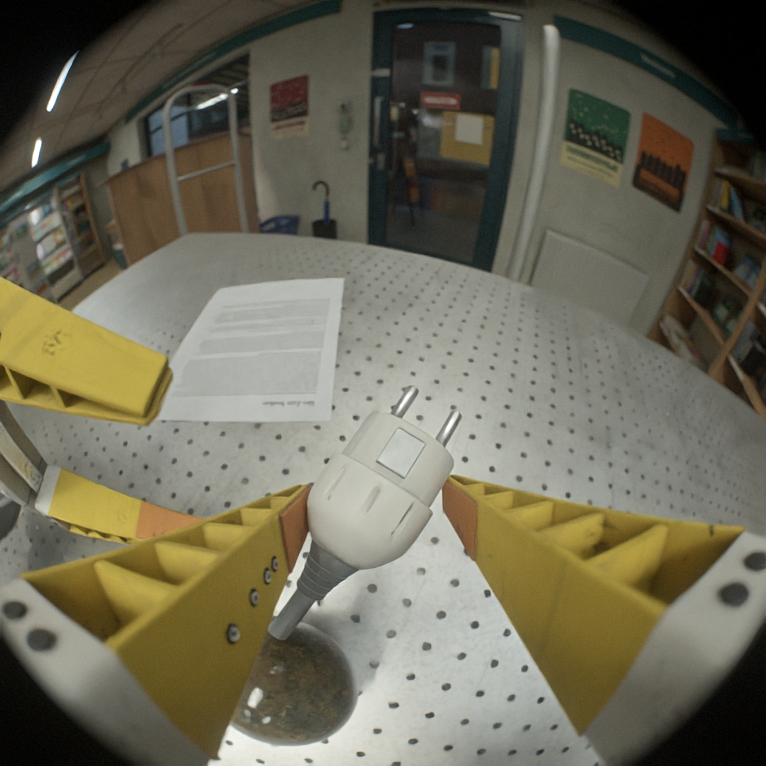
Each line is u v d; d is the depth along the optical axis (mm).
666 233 1079
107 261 3660
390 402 280
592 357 343
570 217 1427
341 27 883
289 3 629
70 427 230
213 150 981
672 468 218
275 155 1910
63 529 145
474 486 86
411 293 421
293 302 398
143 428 243
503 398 287
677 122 485
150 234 1161
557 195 1373
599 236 1399
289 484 219
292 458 236
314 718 61
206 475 217
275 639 89
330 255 518
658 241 1154
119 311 413
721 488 184
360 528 77
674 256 1133
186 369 303
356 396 284
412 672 126
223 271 487
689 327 1303
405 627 149
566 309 428
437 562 182
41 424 222
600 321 416
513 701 101
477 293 434
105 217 3156
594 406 282
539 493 216
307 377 298
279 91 1421
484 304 412
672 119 497
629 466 227
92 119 1129
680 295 1232
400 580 173
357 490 81
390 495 80
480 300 419
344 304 395
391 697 113
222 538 54
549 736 69
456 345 341
